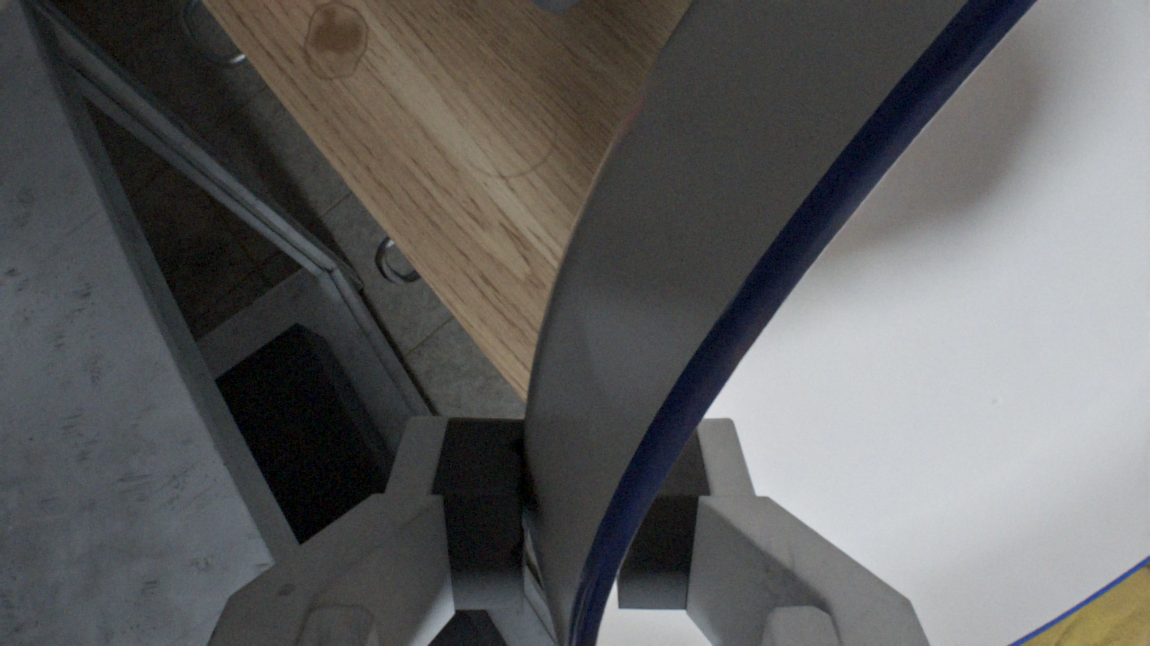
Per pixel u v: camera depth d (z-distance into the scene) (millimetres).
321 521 1110
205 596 460
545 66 519
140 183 1597
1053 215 143
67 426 501
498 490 86
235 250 1526
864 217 119
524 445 94
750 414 142
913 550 203
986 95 111
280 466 1139
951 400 175
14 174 563
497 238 490
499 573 91
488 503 86
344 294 1323
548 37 525
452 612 92
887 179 115
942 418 178
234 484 479
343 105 529
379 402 1254
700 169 60
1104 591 194
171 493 480
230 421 537
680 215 61
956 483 200
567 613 80
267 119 1601
